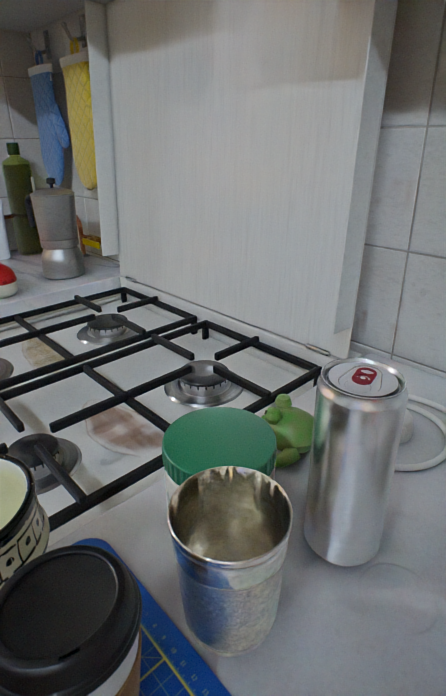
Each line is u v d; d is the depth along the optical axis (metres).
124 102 0.842
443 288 0.548
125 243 0.958
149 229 0.879
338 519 0.294
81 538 0.342
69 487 0.403
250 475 0.284
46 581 0.192
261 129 0.620
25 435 0.545
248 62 0.609
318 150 0.562
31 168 1.238
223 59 0.640
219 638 0.252
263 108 0.609
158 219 0.849
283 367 0.698
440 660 0.258
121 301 1.000
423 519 0.354
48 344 0.722
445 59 0.476
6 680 0.157
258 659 0.260
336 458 0.278
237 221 0.697
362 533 0.296
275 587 0.248
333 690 0.244
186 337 0.813
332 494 0.289
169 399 0.619
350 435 0.266
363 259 0.619
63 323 0.768
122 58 0.815
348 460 0.273
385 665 0.256
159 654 0.260
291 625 0.278
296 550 0.329
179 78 0.717
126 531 0.348
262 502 0.285
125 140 0.869
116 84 0.847
